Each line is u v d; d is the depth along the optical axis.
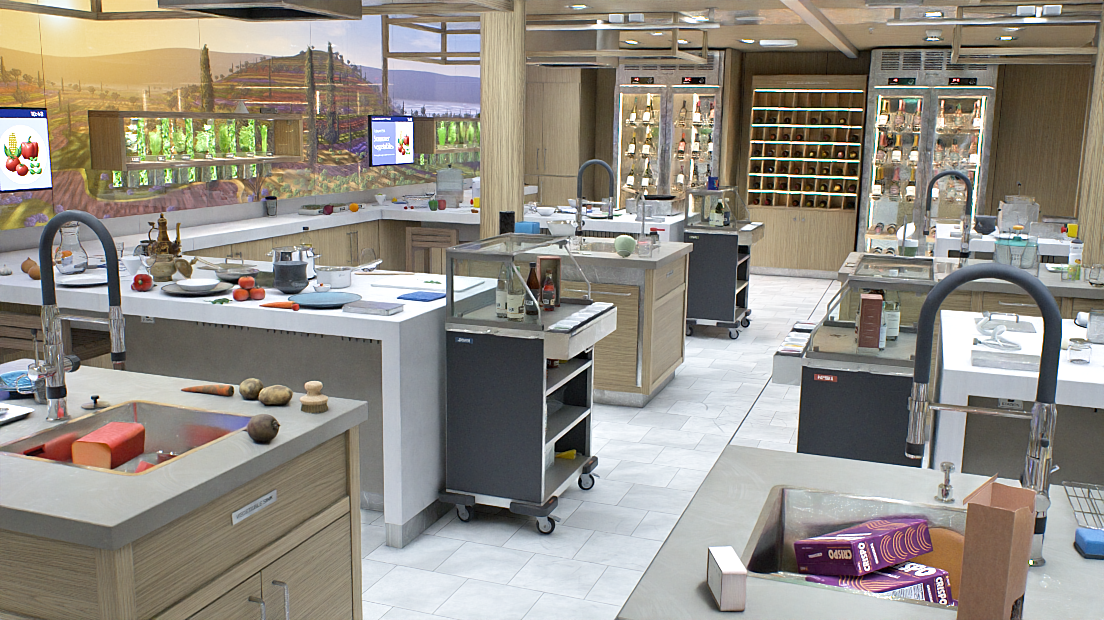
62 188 5.832
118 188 6.236
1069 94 10.284
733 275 7.798
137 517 1.987
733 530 1.957
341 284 4.509
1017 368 3.209
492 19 6.679
